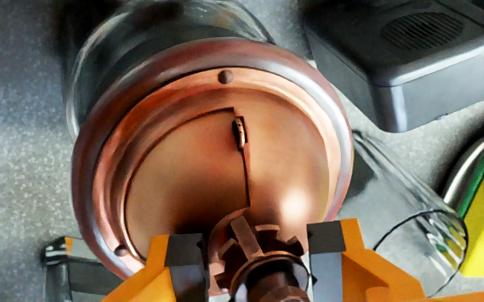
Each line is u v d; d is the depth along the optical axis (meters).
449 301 0.131
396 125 0.291
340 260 0.167
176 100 0.196
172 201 0.187
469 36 0.283
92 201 0.205
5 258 0.379
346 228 0.175
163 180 0.188
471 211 0.420
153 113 0.196
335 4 0.350
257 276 0.168
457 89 0.289
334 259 0.167
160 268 0.168
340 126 0.219
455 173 0.427
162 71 0.193
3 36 0.319
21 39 0.322
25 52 0.326
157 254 0.174
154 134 0.192
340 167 0.226
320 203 0.203
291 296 0.159
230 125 0.190
